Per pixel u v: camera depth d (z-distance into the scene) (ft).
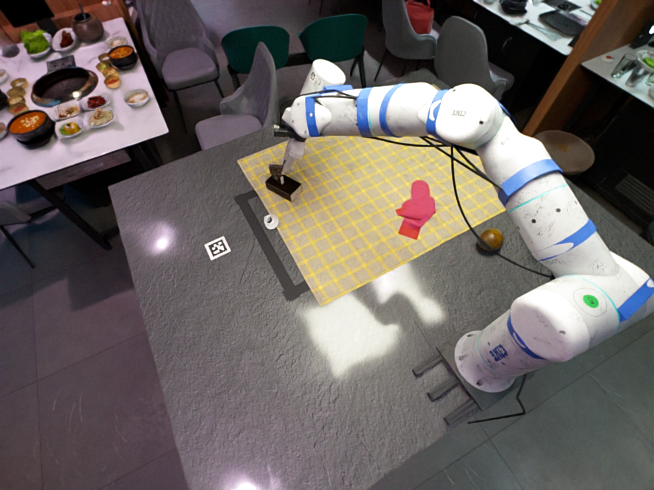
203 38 8.258
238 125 6.934
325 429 2.757
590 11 7.152
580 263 1.852
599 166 7.202
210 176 4.288
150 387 5.742
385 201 3.975
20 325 6.410
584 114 8.037
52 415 5.564
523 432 5.209
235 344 3.149
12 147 5.502
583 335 1.674
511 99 8.432
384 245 3.657
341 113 2.476
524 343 1.963
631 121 6.355
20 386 5.823
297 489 2.553
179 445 2.732
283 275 3.510
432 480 4.930
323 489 2.548
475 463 5.021
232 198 4.084
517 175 1.948
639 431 5.164
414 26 8.312
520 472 4.945
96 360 6.013
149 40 8.102
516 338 2.019
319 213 3.916
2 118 5.912
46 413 5.583
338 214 3.899
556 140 6.401
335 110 2.504
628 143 6.546
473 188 4.034
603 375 5.598
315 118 2.602
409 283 3.415
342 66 10.564
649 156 6.326
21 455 5.277
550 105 6.935
